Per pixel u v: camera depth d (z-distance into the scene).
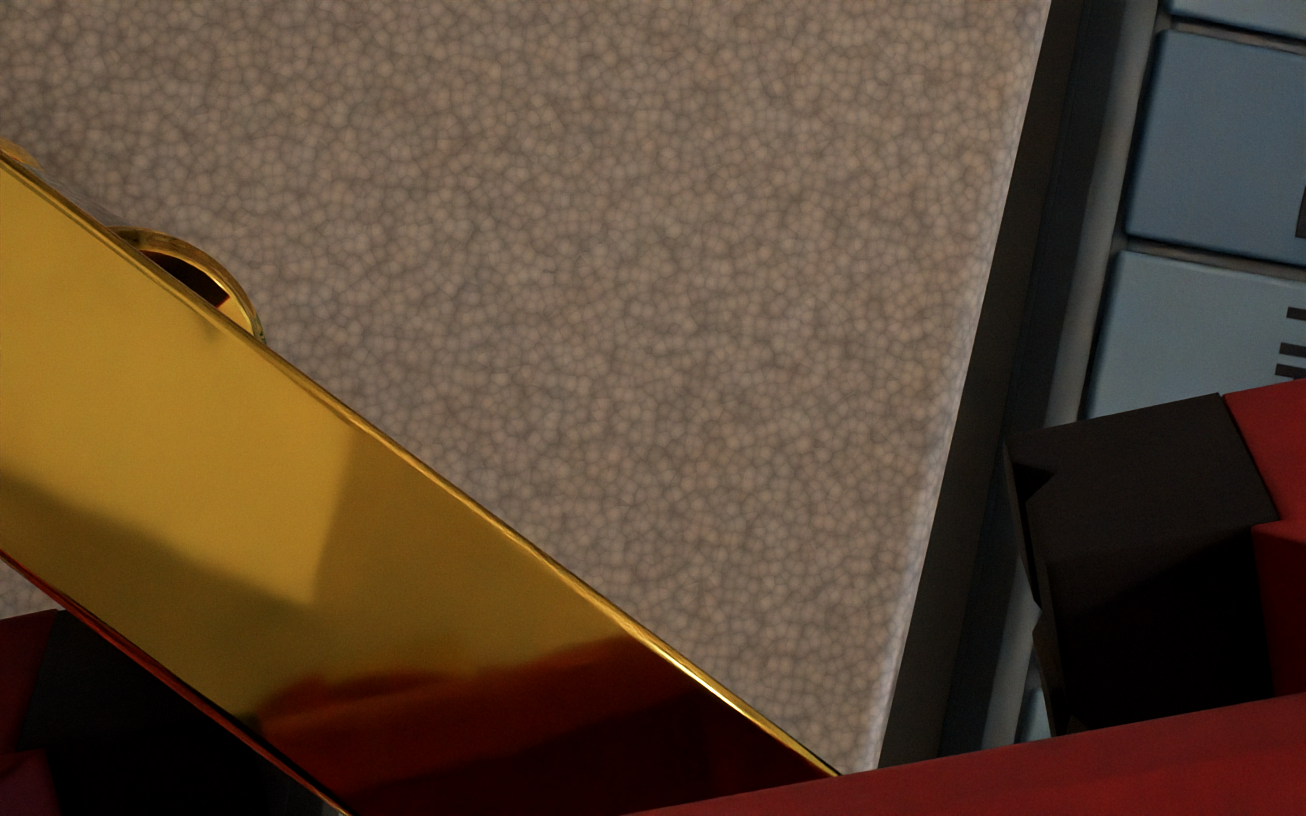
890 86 0.388
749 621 0.391
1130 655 0.147
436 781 0.134
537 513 0.384
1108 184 0.505
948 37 0.389
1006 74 0.392
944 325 0.393
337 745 0.133
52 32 0.365
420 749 0.134
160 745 0.148
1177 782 0.107
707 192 0.384
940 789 0.110
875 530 0.394
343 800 0.133
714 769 0.136
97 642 0.157
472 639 0.134
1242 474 0.150
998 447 0.505
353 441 0.134
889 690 0.398
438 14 0.375
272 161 0.372
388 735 0.133
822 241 0.388
